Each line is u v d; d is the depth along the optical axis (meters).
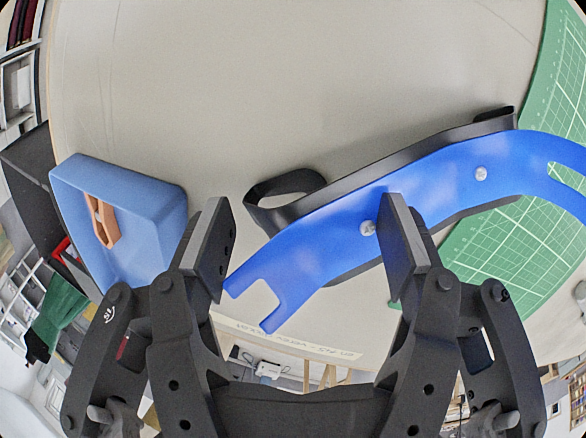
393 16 0.071
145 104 0.121
